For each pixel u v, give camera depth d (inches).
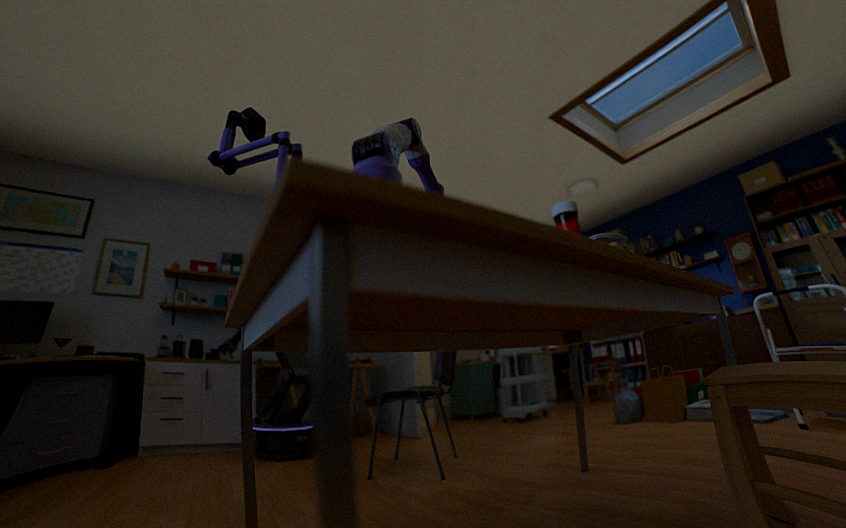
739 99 100.24
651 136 126.72
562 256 21.00
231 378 103.30
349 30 76.36
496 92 100.69
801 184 116.72
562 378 202.63
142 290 110.63
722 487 41.84
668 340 151.20
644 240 174.24
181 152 110.46
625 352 173.29
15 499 62.23
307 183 11.56
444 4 71.60
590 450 75.14
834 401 25.10
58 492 61.19
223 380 101.70
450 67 90.59
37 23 66.70
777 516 34.56
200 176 126.12
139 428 98.40
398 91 98.14
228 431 97.73
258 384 126.41
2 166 98.55
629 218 189.76
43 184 101.87
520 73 93.37
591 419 117.56
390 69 89.82
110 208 111.07
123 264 109.13
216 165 29.29
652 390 93.91
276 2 66.46
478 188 156.85
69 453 72.79
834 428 64.44
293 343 38.83
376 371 150.25
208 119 97.91
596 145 126.87
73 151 101.40
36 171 101.94
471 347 53.04
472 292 17.04
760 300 129.31
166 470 70.78
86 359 75.46
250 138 32.57
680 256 156.95
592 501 45.23
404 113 107.53
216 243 131.91
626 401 99.35
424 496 57.53
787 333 112.37
